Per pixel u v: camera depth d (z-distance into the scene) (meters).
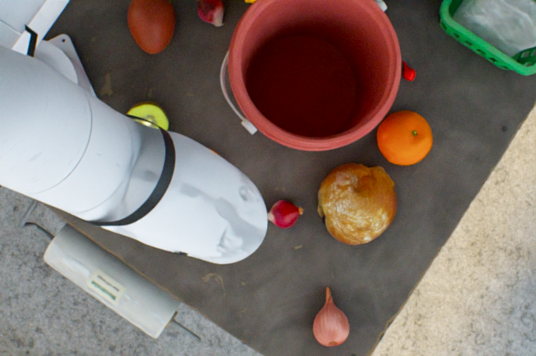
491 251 1.745
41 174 0.398
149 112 0.828
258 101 0.887
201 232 0.499
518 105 0.946
